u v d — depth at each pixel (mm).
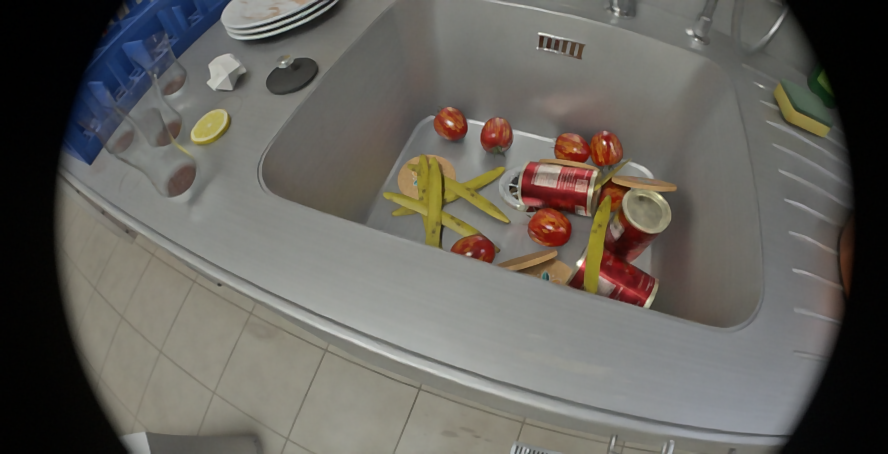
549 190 525
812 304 242
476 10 493
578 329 249
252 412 1002
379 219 596
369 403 1027
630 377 229
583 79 531
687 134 506
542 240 526
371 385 1055
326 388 1050
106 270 1265
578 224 578
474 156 652
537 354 242
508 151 655
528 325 252
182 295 1208
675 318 248
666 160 571
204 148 354
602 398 224
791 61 414
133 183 338
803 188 308
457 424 991
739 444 192
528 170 545
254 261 284
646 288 440
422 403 1026
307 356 1101
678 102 490
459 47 562
